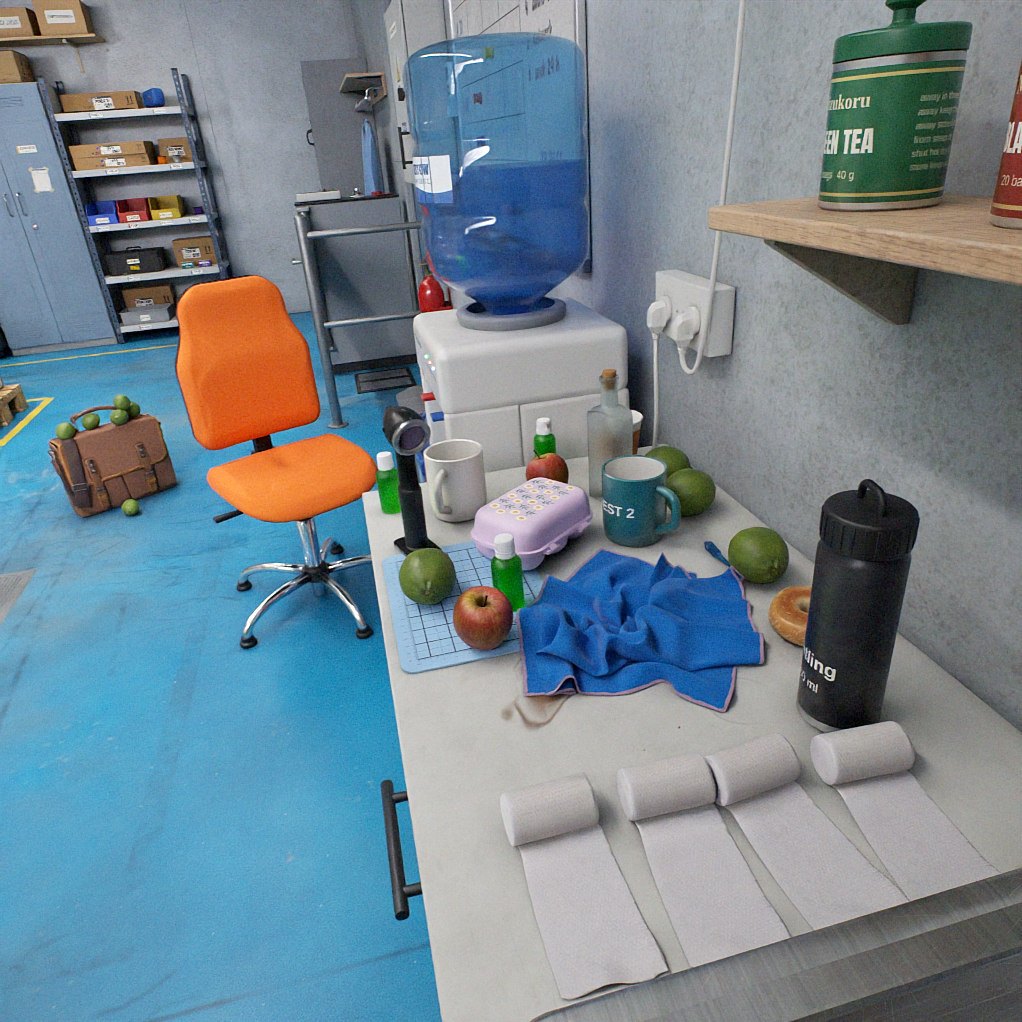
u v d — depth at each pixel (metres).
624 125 1.175
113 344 5.845
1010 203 0.397
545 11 1.401
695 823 0.544
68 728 1.830
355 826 1.503
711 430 1.062
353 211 4.225
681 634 0.719
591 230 1.400
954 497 0.641
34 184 5.275
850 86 0.496
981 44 0.543
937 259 0.400
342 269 4.342
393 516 1.040
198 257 5.900
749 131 0.846
